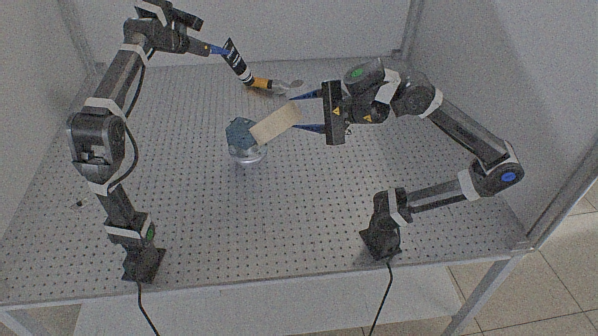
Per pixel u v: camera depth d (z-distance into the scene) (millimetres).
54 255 970
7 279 919
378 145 1308
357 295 1438
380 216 897
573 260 1831
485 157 758
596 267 1804
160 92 1520
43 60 1272
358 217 1079
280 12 1566
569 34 859
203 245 1002
